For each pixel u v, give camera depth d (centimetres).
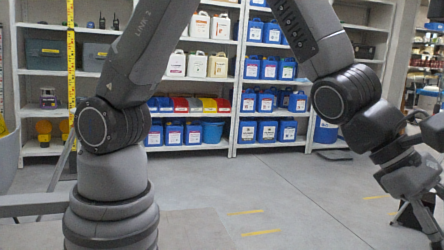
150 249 55.4
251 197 266.7
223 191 273.8
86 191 51.1
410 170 31.6
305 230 223.3
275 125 369.9
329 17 35.4
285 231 220.1
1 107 301.3
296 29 35.8
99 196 50.6
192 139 341.2
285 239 210.7
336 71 35.1
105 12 325.2
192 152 366.9
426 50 821.6
